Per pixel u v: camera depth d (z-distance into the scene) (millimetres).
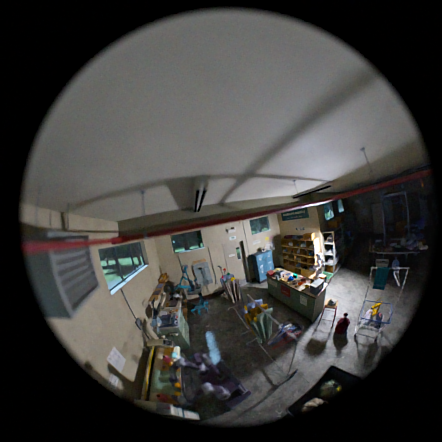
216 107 286
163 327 1440
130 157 382
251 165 826
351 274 2259
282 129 432
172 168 626
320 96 192
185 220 1950
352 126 285
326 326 1199
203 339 1771
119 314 774
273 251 5009
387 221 2550
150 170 560
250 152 638
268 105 289
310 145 567
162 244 3524
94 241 355
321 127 376
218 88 208
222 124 379
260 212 1125
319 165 919
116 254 1376
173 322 1569
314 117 317
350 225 4402
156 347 858
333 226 3155
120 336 533
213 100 253
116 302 846
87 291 281
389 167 698
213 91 217
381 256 1795
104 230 1083
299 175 1217
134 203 980
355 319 852
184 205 1688
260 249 4779
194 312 2911
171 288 3246
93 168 290
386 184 339
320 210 3347
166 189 916
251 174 1015
